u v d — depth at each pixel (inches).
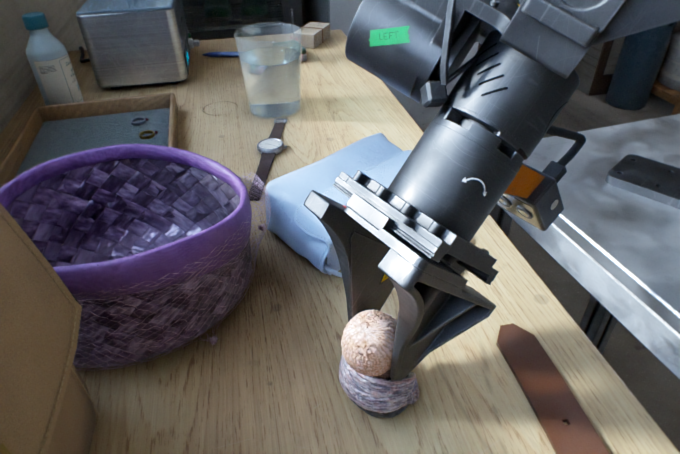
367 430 13.39
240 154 26.04
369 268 12.74
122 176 18.50
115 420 13.79
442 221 10.41
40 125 28.60
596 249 18.52
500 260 18.85
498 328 16.16
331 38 42.28
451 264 11.04
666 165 22.26
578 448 12.71
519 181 12.27
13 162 24.27
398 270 9.30
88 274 12.41
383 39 10.57
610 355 56.85
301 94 32.45
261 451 12.98
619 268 17.63
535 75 9.90
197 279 14.35
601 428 13.30
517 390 14.29
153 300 13.72
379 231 9.76
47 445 9.57
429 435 13.24
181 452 13.01
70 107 29.04
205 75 35.68
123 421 13.76
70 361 11.04
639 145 24.63
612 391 14.20
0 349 8.90
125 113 29.82
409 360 12.44
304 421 13.65
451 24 9.74
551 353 15.31
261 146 25.97
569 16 8.14
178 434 13.42
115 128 28.17
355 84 33.66
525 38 8.80
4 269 9.61
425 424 13.50
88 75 36.20
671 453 12.71
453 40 10.49
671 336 16.18
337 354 15.46
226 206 18.75
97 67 32.22
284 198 18.65
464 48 10.85
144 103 29.91
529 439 13.09
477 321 12.02
